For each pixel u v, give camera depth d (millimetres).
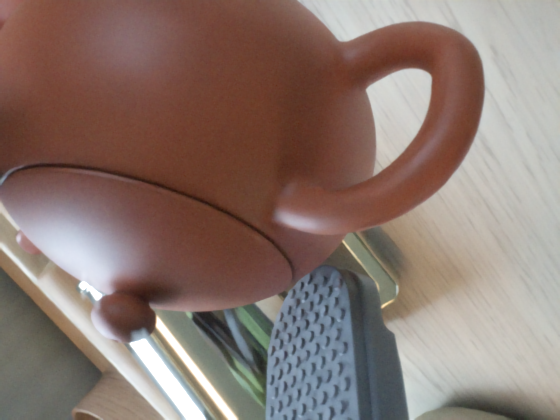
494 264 225
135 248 102
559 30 159
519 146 187
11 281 727
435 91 91
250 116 94
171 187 95
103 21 93
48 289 392
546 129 179
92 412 575
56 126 95
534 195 196
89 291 252
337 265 283
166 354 241
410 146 88
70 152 95
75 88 93
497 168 197
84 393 749
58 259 115
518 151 189
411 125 206
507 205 205
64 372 740
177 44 92
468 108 87
